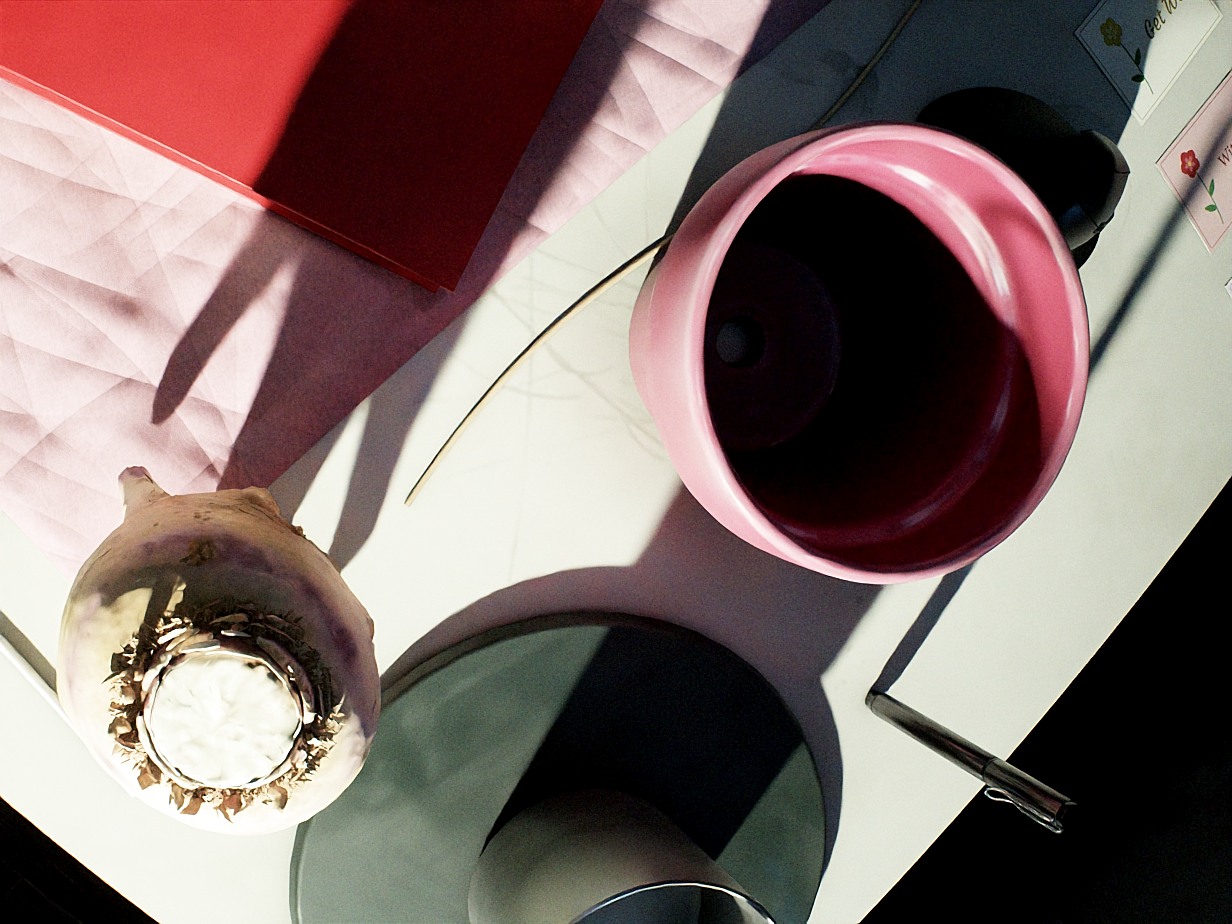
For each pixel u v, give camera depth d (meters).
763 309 0.446
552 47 0.382
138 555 0.274
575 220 0.431
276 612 0.276
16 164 0.368
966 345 0.401
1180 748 1.737
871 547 0.373
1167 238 0.518
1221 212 0.527
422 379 0.422
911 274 0.413
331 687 0.281
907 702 0.503
